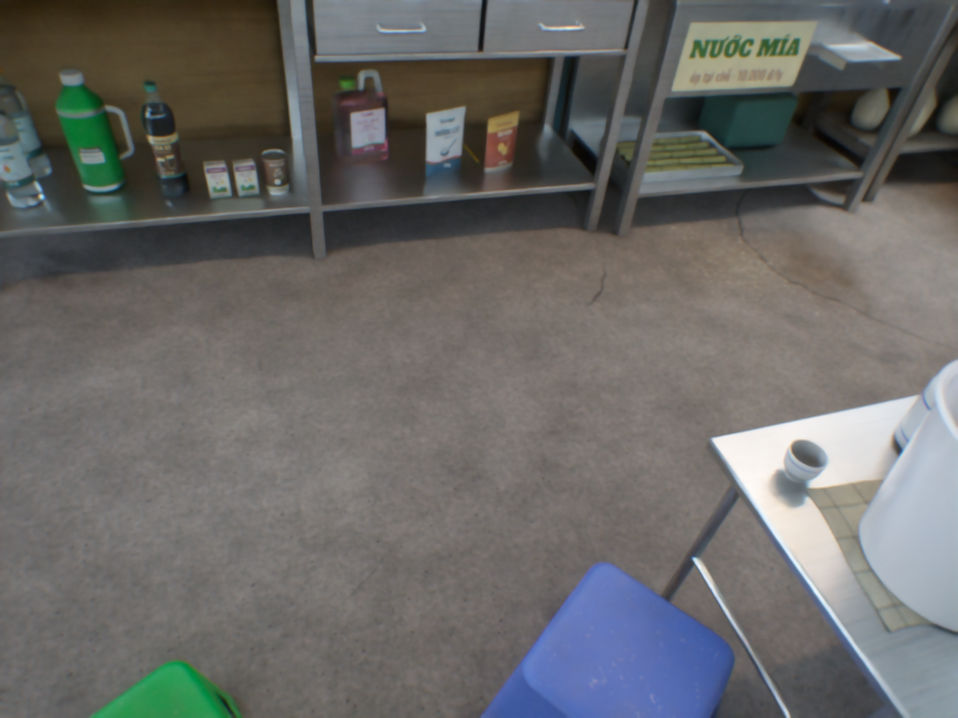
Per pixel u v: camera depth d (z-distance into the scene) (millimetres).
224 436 1617
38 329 1830
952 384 848
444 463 1615
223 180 2022
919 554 829
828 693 1289
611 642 1049
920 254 2527
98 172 1972
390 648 1280
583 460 1658
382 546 1438
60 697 1170
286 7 2108
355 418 1694
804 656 1339
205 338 1861
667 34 1982
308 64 1770
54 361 1749
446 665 1266
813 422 1113
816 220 2650
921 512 814
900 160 3141
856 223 2660
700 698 997
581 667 1016
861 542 938
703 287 2247
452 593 1373
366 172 2254
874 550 904
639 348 1988
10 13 1955
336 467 1579
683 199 2683
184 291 2001
